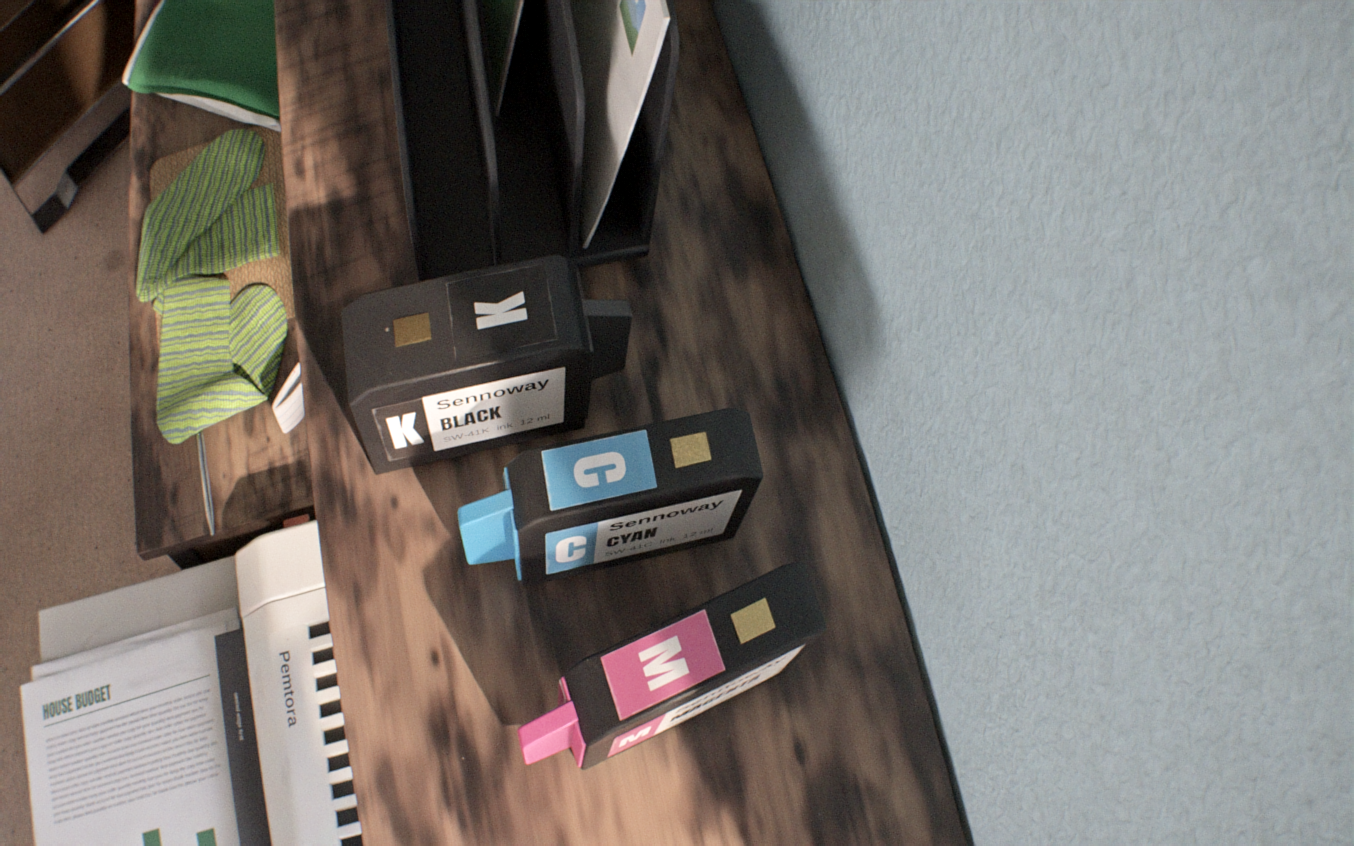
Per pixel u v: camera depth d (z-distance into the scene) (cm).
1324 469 14.7
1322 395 14.5
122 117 170.6
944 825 31.4
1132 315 19.6
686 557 33.4
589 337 30.2
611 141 32.9
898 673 33.0
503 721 30.7
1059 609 24.4
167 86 88.4
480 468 33.4
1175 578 19.4
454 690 30.8
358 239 35.8
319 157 36.8
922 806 31.5
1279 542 16.1
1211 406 17.5
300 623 70.1
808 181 36.3
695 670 26.4
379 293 28.9
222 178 87.4
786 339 36.9
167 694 72.8
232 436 79.7
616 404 35.0
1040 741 26.2
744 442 29.2
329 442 33.0
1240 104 15.2
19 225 162.9
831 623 33.3
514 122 37.8
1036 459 24.4
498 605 31.9
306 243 35.4
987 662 28.8
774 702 32.1
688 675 26.3
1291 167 14.3
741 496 30.1
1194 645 19.0
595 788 30.4
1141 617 20.9
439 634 31.3
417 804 29.4
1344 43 12.6
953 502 29.5
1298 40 13.5
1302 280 14.5
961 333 27.2
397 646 31.0
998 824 29.5
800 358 36.7
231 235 85.5
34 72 156.4
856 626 33.4
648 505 28.5
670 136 39.4
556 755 30.6
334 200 36.2
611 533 29.7
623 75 31.1
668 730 31.3
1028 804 27.4
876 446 34.6
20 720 134.0
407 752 29.9
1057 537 24.0
